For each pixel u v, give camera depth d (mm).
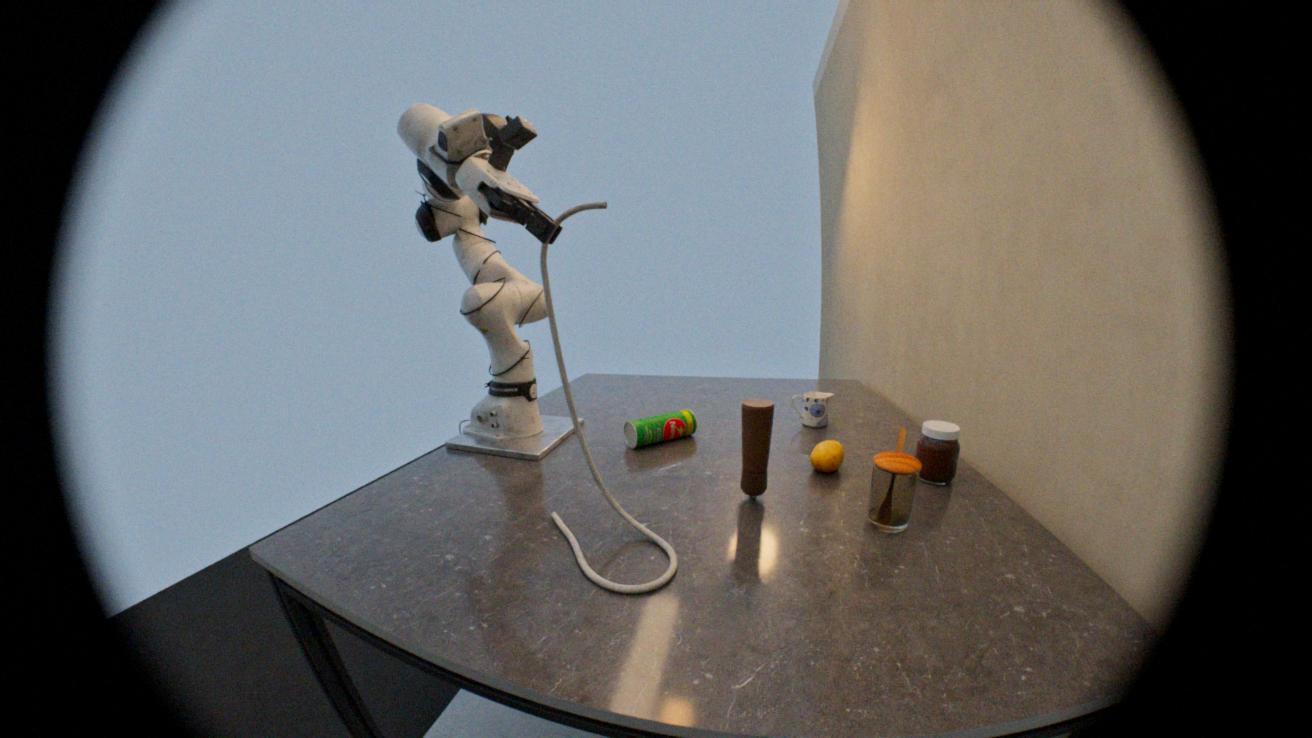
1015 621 292
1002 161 593
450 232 972
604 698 290
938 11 685
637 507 644
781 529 556
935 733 206
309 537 488
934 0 685
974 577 379
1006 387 631
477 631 362
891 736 217
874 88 1225
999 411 651
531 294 951
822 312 2410
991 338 688
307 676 899
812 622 366
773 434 972
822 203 2295
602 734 299
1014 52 473
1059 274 474
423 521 576
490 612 394
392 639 343
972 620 315
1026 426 560
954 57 678
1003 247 629
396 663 1055
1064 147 416
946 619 328
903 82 980
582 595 431
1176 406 247
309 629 461
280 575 405
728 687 297
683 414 967
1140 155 271
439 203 851
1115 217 338
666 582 450
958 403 819
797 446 883
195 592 1074
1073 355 447
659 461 835
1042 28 382
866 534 516
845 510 589
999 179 613
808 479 713
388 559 469
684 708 278
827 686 282
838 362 2011
